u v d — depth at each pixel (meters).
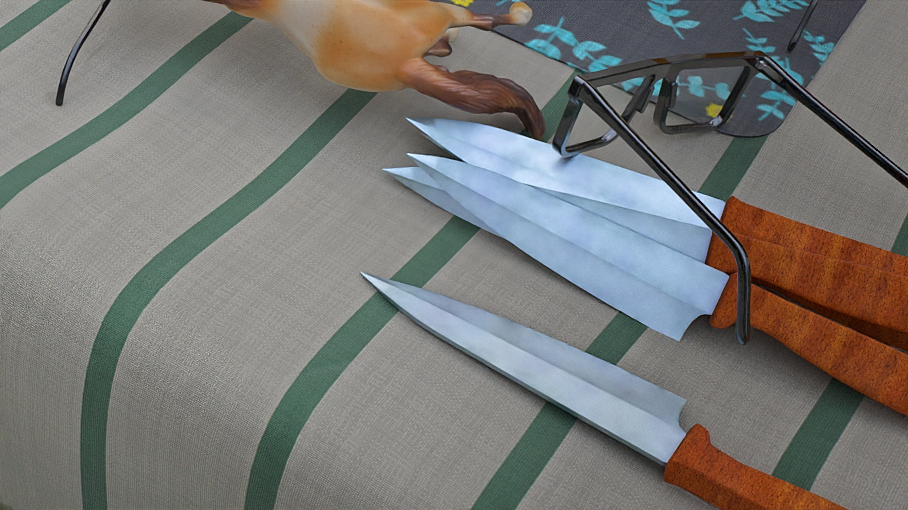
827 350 0.631
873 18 0.852
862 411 0.630
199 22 0.834
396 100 0.785
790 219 0.671
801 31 0.817
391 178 0.738
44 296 0.679
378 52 0.720
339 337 0.654
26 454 0.730
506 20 0.768
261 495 0.635
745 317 0.610
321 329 0.657
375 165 0.745
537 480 0.596
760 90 0.796
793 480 0.603
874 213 0.727
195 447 0.648
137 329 0.657
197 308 0.662
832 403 0.634
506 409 0.627
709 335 0.663
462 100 0.721
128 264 0.681
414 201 0.726
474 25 0.756
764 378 0.645
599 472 0.603
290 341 0.649
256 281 0.679
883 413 0.629
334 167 0.743
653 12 0.849
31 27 0.827
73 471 0.710
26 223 0.699
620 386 0.630
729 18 0.846
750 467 0.590
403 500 0.592
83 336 0.667
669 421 0.614
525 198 0.695
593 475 0.601
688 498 0.595
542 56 0.817
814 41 0.831
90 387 0.673
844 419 0.627
